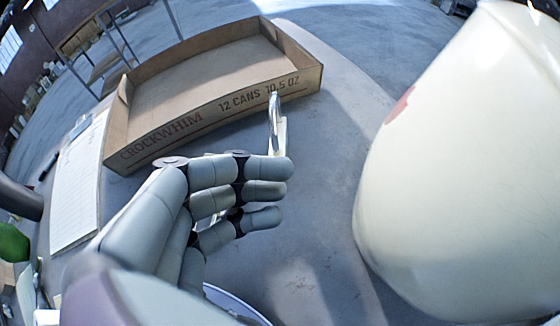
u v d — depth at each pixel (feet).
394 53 4.952
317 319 0.474
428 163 0.176
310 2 7.248
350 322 0.460
